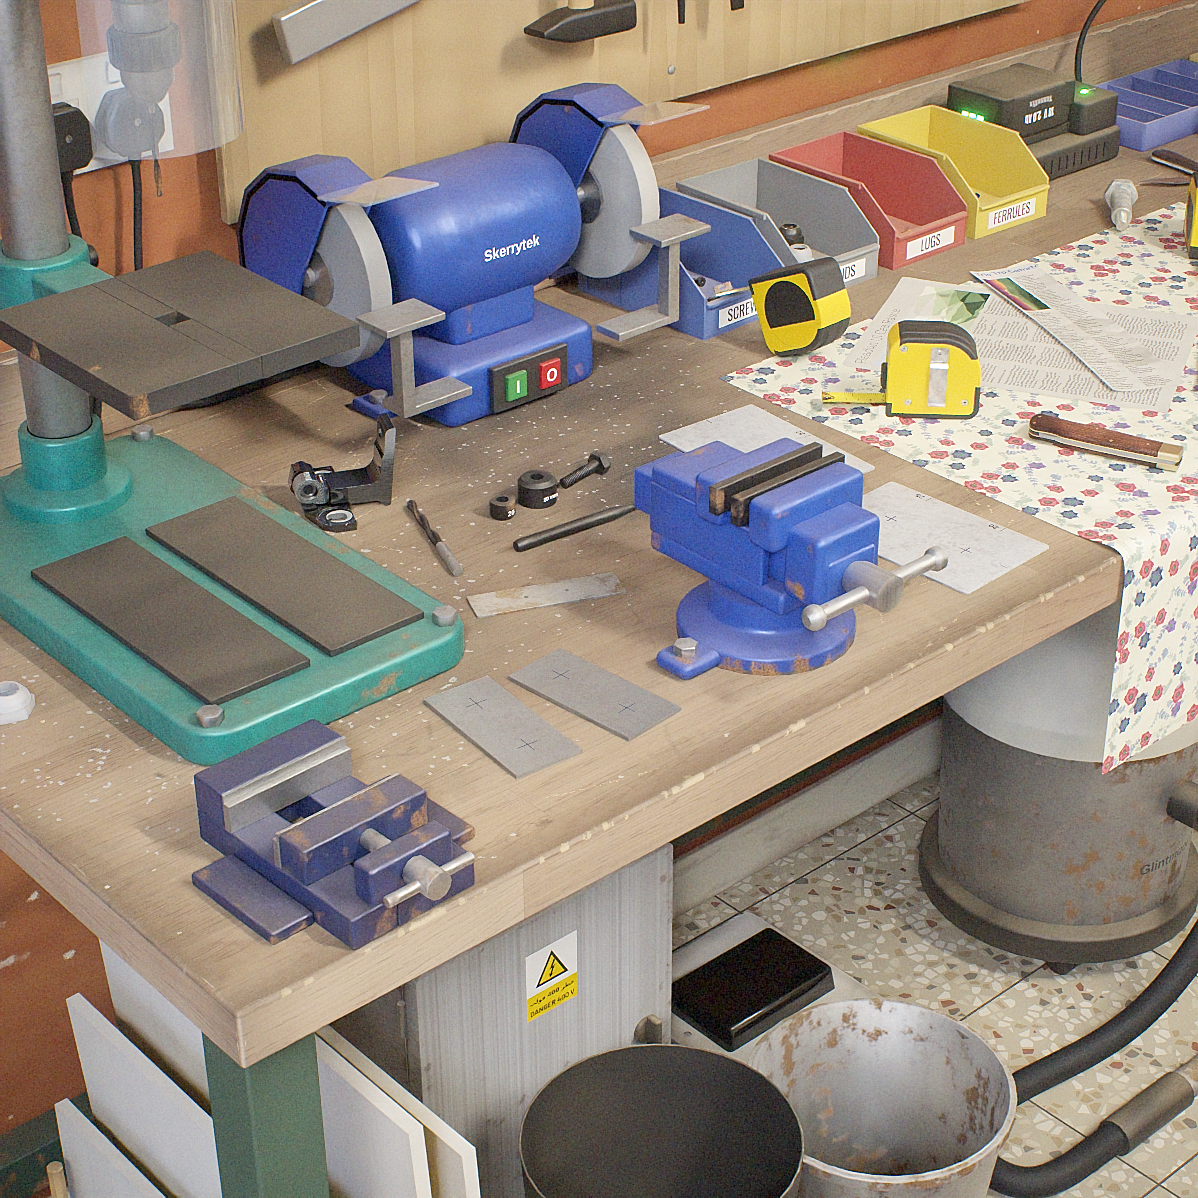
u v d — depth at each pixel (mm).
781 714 1476
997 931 2513
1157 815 2439
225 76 1785
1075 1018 2489
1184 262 2163
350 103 1876
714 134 2219
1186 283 2117
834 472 1501
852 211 2129
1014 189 2295
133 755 1439
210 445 1829
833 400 1873
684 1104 2031
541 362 1870
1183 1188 2261
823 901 2676
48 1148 2047
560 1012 2080
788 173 2179
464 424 1860
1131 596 1680
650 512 1573
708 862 2652
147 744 1450
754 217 2081
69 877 1341
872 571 1463
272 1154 1356
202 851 1349
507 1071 2060
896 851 2761
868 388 1915
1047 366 1951
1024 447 1815
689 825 1428
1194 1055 2434
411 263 1788
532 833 1363
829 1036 2187
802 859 2748
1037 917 2503
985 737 2435
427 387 1799
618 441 1831
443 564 1654
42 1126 2064
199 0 1778
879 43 2331
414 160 1943
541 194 1843
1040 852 2458
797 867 2734
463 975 1967
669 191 2125
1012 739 2395
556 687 1501
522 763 1423
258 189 1780
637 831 1394
